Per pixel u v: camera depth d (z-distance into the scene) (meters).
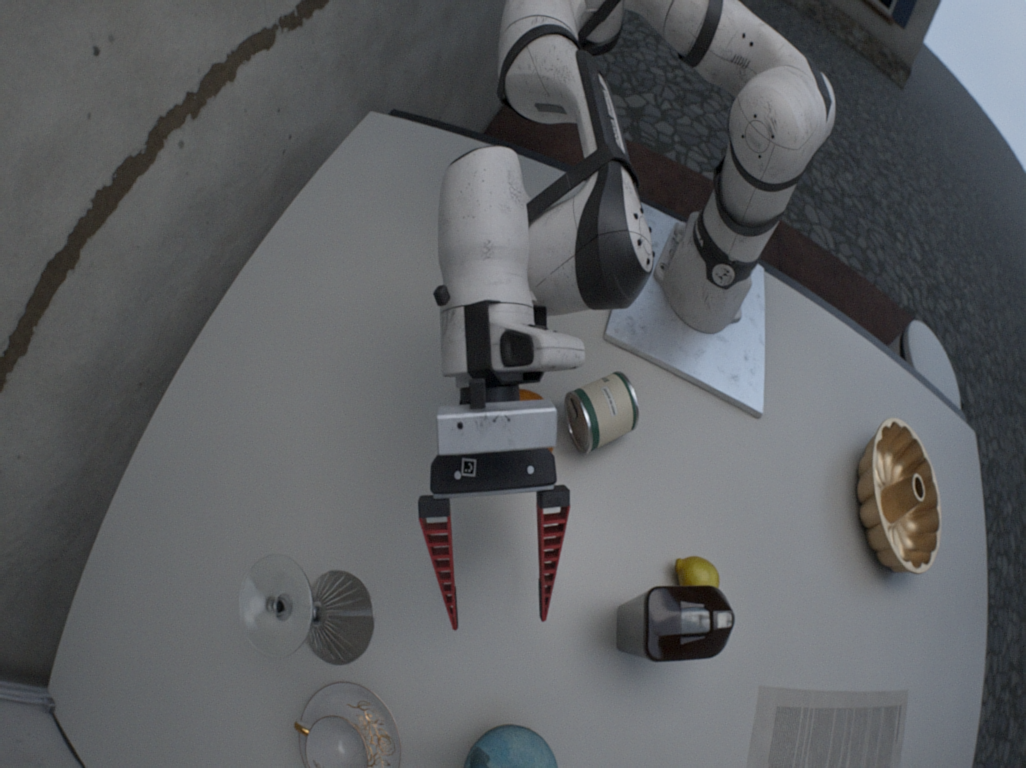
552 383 0.625
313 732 0.365
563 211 0.370
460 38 1.546
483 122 2.146
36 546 0.427
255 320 0.651
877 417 0.625
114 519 0.481
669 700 0.439
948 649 0.406
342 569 0.497
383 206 0.771
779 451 0.590
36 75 0.266
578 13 0.461
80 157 0.403
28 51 0.234
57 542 0.483
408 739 0.414
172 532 0.489
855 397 0.642
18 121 0.263
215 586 0.467
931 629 0.432
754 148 0.374
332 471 0.551
